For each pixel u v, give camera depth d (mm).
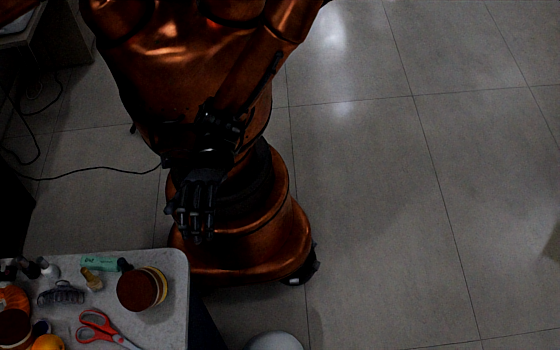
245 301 1883
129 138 2432
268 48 719
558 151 2178
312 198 2138
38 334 1046
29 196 2176
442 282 1861
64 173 2334
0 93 2542
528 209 2014
